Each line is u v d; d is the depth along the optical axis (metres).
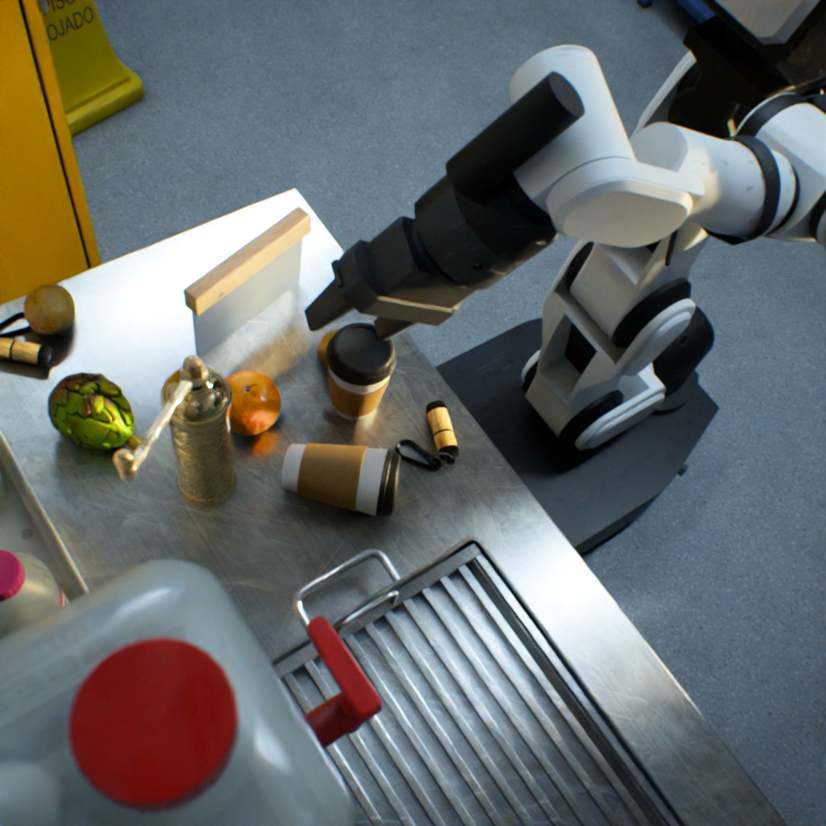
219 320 0.928
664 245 1.220
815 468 2.078
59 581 0.818
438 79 2.510
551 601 0.878
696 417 1.892
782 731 1.777
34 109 1.242
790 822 1.697
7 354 0.905
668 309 1.350
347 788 0.771
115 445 0.870
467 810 0.776
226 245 1.025
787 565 1.950
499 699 0.795
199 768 0.268
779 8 0.890
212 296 0.866
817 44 0.902
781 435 2.108
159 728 0.271
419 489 0.915
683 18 2.788
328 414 0.941
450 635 0.820
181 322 0.969
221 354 0.957
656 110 1.162
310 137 2.342
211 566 0.848
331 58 2.490
